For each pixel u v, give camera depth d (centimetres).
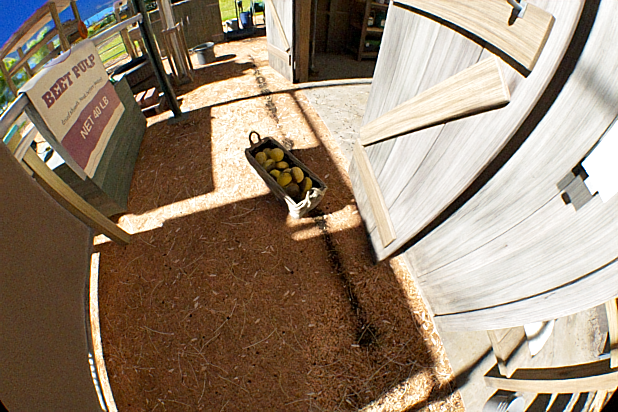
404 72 53.4
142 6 76.1
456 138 38.4
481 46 24.4
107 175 90.1
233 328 77.6
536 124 26.6
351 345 74.7
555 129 22.0
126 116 117.4
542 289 27.6
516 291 36.5
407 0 37.8
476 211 51.0
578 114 15.2
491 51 22.6
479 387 51.8
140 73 148.7
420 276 83.3
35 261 17.9
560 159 22.4
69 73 32.2
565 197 21.6
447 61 35.1
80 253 33.6
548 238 27.3
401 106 56.4
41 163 38.6
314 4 195.3
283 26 151.6
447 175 43.2
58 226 28.1
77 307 26.0
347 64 230.5
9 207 13.0
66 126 34.7
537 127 26.6
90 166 46.8
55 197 48.2
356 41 232.9
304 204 95.9
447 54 34.3
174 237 100.6
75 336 20.9
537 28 10.8
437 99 40.1
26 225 17.5
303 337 77.0
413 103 50.0
